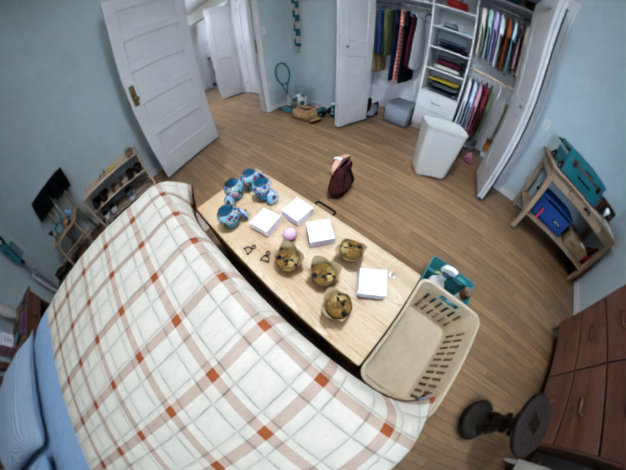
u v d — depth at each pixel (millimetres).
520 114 817
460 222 1374
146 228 656
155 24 694
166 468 196
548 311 864
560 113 591
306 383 380
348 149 1916
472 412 599
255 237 775
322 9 1389
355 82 1837
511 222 1348
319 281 616
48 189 712
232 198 836
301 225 802
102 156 1217
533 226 1342
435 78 1666
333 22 1487
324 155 1856
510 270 1112
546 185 880
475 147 2080
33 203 562
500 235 1294
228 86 3085
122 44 574
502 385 682
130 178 1413
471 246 1248
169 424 296
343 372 461
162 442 253
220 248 1292
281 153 1900
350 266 696
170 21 795
